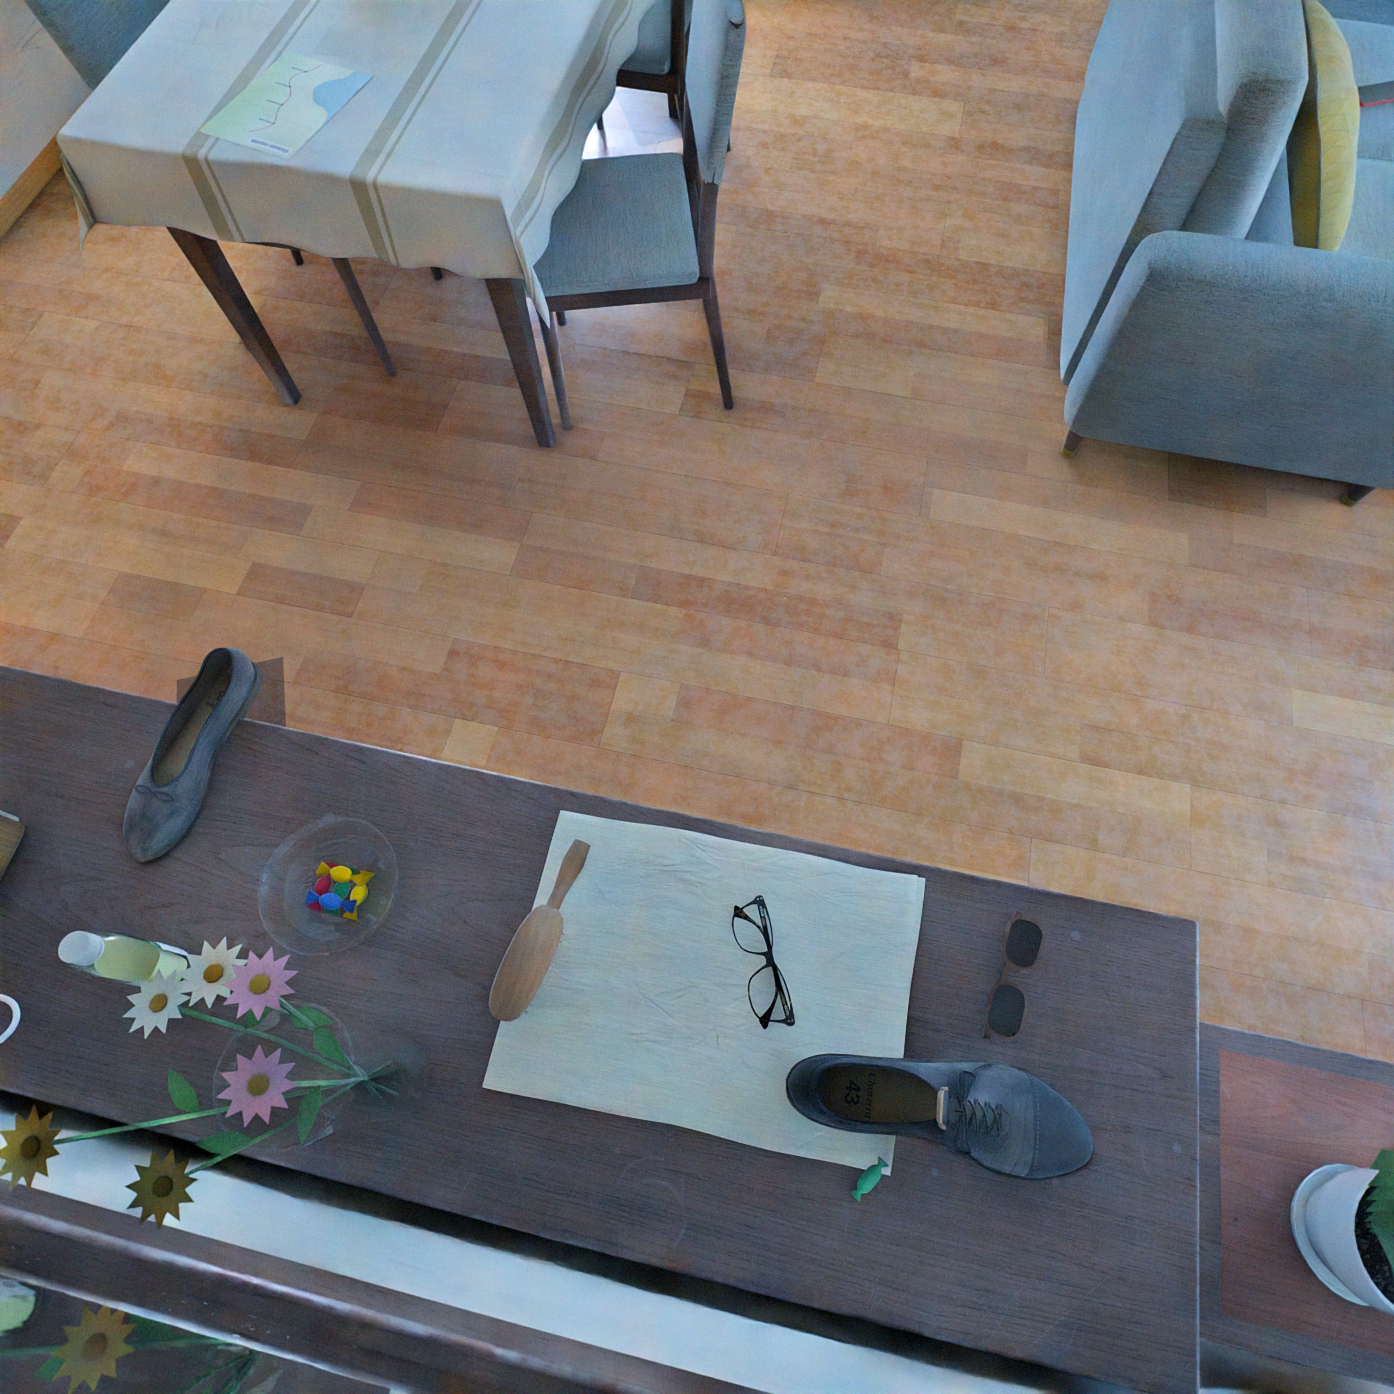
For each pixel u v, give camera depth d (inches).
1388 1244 32.56
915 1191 32.97
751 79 115.78
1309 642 79.69
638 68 88.28
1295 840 71.90
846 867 38.10
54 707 41.66
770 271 100.26
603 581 82.79
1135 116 74.98
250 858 38.52
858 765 74.94
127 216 68.99
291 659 79.50
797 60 117.54
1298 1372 48.24
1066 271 92.11
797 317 97.15
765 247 101.97
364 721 76.89
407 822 39.19
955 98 113.88
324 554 84.28
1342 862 71.09
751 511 86.08
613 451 89.31
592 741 75.99
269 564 83.84
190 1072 34.84
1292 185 68.89
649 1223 32.58
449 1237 32.81
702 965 36.44
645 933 37.01
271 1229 27.94
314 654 79.71
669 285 75.50
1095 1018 35.54
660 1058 34.91
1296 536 84.61
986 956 36.61
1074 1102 34.23
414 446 89.78
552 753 75.54
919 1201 32.83
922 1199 32.86
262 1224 28.26
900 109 112.93
